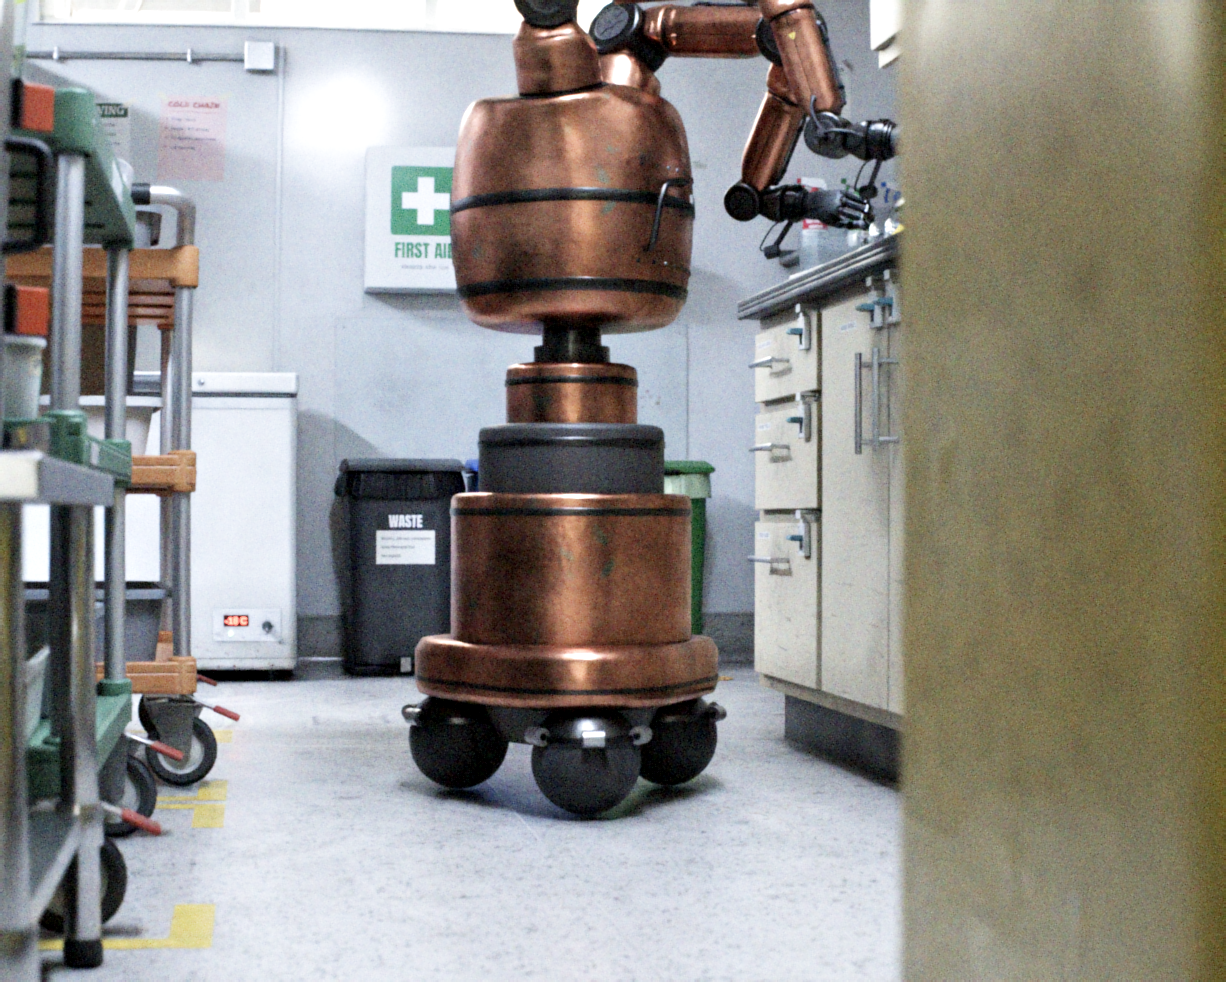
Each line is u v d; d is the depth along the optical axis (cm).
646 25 327.0
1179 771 37.1
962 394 72.2
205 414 532.0
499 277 304.6
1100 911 53.6
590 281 300.6
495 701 298.3
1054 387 59.2
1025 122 62.4
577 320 305.9
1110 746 53.0
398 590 563.3
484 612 304.0
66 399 200.4
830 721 373.6
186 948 200.7
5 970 129.3
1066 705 57.7
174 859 254.2
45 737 220.6
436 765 319.3
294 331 599.3
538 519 299.5
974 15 69.4
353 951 201.4
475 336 609.8
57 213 200.5
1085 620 55.7
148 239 349.0
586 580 299.2
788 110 318.2
